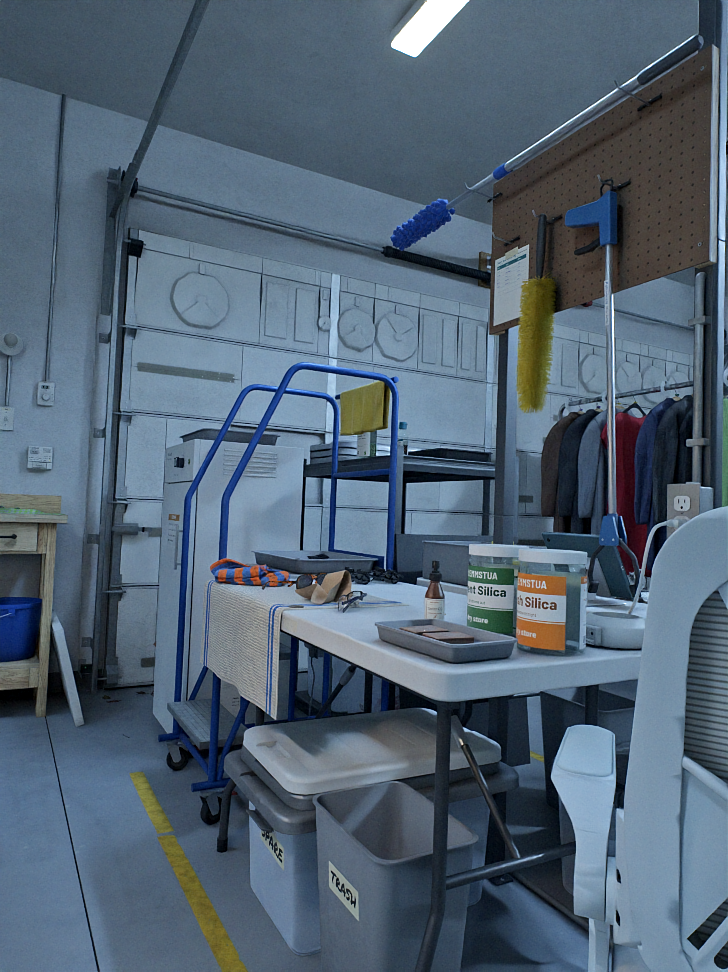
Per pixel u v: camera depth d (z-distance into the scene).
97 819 2.027
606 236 1.446
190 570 2.548
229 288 3.792
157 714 2.862
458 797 1.559
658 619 0.617
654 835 0.656
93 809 2.092
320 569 2.243
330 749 1.596
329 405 4.071
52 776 2.332
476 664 0.989
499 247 1.850
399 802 1.431
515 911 1.633
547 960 1.455
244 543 2.651
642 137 1.443
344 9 2.780
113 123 3.560
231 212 3.756
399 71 3.156
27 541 2.949
